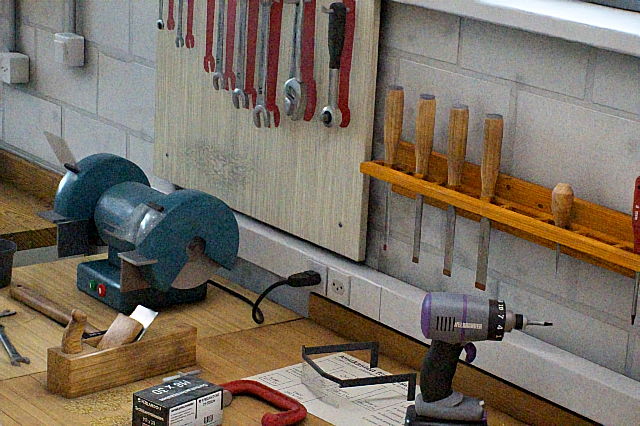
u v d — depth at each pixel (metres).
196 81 2.961
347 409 2.418
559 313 2.355
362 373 2.561
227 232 2.755
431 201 2.514
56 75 3.439
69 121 3.420
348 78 2.614
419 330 2.528
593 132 2.260
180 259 2.708
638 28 2.169
